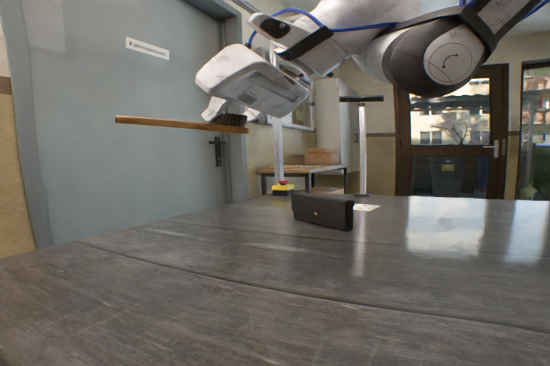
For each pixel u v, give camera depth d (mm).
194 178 1524
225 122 413
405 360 221
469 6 238
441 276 391
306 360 230
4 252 692
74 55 909
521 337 240
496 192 2897
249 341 262
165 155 1343
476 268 408
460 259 451
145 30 1150
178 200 1433
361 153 1191
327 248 551
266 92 379
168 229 724
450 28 251
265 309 327
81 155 986
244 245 585
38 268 441
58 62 867
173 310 323
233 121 416
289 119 2179
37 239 764
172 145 1376
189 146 1476
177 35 1314
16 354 232
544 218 694
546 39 2439
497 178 2869
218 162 1677
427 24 256
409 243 557
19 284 376
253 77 333
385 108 3247
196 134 1514
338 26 309
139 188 1226
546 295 311
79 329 272
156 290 377
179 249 562
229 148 1710
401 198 1128
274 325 291
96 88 1003
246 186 1740
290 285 393
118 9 1025
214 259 505
